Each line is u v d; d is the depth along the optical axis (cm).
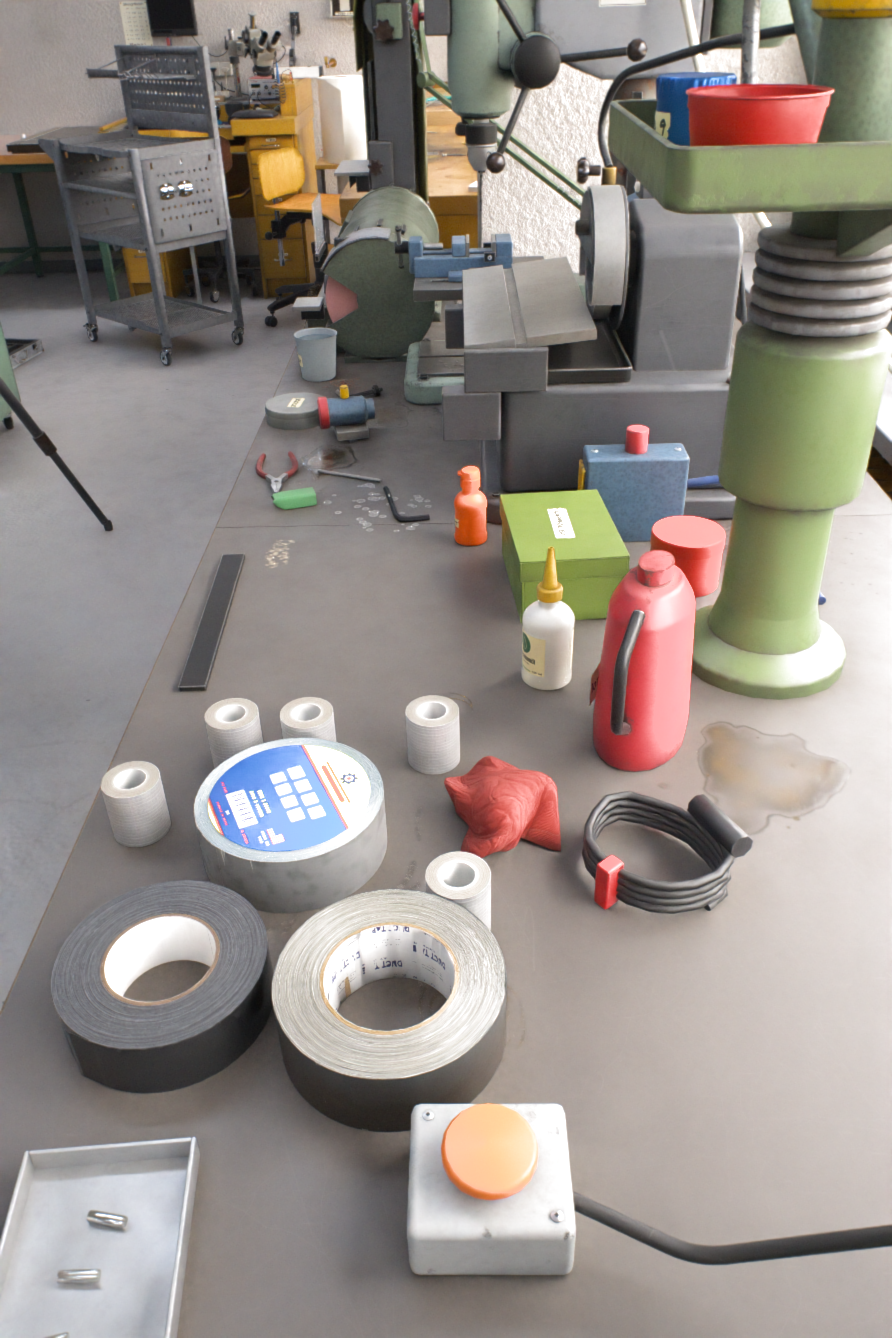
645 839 75.0
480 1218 48.3
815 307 73.2
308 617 103.0
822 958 65.5
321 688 92.4
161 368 460.2
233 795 73.0
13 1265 50.6
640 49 127.9
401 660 95.9
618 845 74.6
